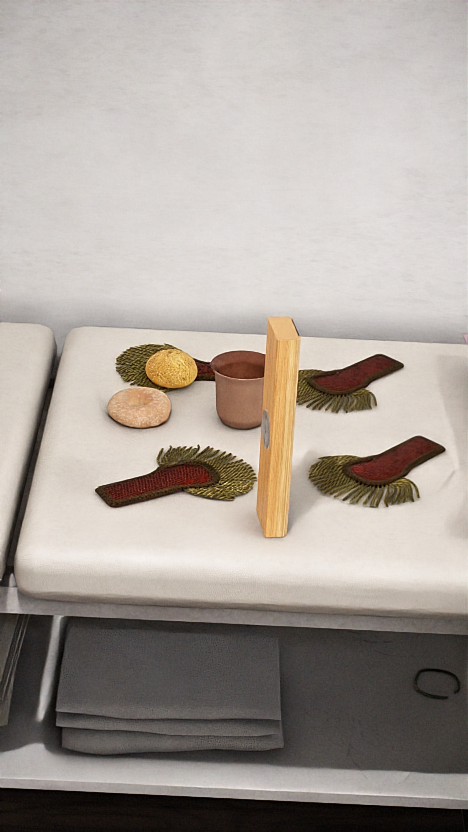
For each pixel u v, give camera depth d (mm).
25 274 2607
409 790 2364
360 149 2502
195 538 2099
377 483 2214
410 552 2093
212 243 2577
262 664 2452
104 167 2523
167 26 2420
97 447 2279
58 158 2517
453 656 2635
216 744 2399
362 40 2425
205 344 2558
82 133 2498
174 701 2366
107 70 2452
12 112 2485
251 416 2320
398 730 2475
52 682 2535
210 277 2604
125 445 2287
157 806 2677
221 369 2345
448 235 2564
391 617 2143
